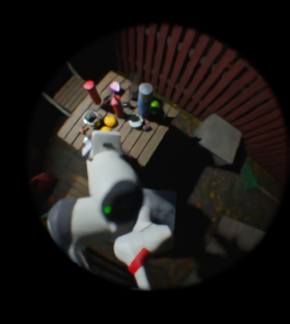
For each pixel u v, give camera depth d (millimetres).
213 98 1210
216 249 1287
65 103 1006
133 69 1438
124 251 400
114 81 824
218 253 1223
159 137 811
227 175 1643
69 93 1024
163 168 1518
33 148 1109
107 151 265
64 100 1007
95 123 702
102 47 1293
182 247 1400
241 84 903
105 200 153
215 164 1531
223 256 1135
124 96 817
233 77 893
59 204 186
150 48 1051
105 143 263
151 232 452
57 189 1284
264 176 1753
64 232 162
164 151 1556
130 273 1256
